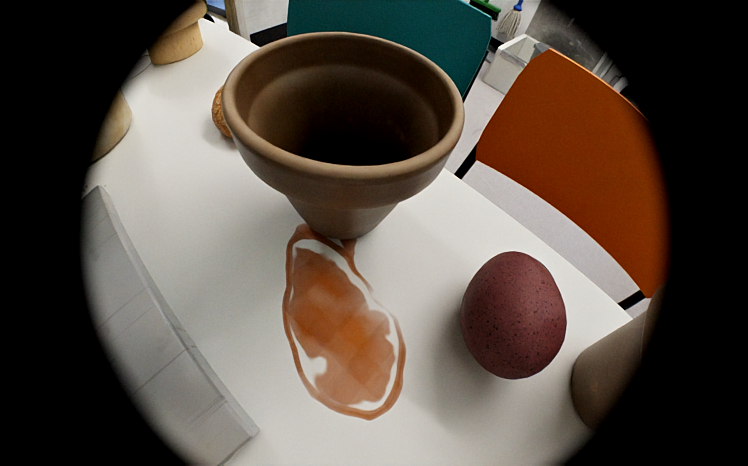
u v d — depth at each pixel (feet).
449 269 0.621
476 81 5.645
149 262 0.522
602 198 1.166
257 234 0.591
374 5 1.290
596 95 0.954
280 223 0.613
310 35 0.438
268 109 0.447
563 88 1.012
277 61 0.430
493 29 6.241
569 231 3.960
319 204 0.345
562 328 0.398
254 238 0.586
